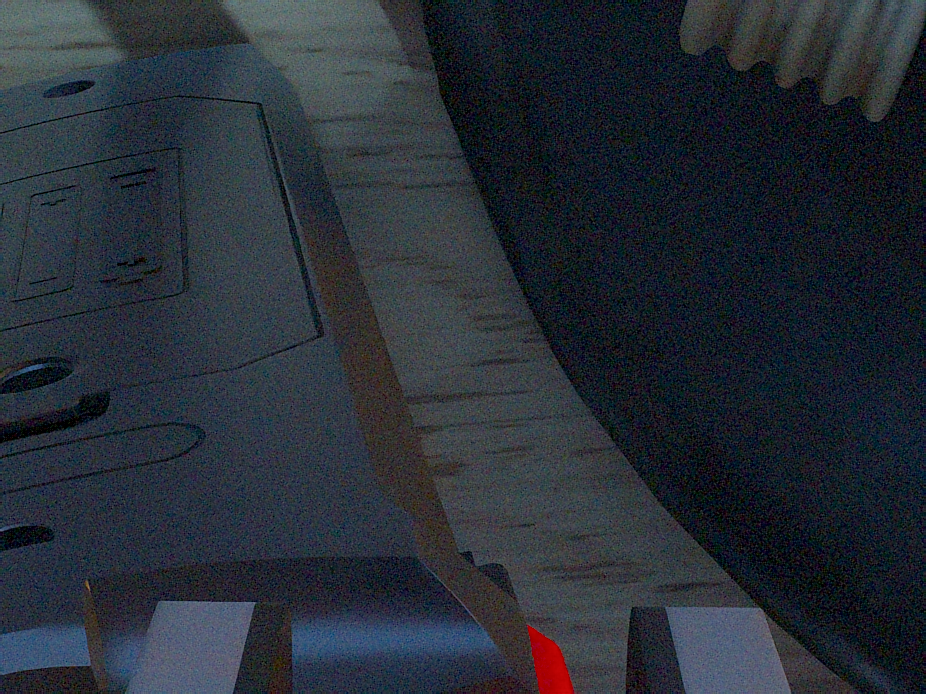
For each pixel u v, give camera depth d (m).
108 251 0.223
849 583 0.326
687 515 0.318
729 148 0.309
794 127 0.307
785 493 0.322
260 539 0.154
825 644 0.324
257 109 0.265
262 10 0.304
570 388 0.327
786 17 0.271
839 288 0.315
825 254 0.314
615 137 0.310
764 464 0.321
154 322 0.203
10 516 0.170
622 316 0.316
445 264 0.318
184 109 0.268
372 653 0.149
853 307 0.316
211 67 0.285
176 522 0.158
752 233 0.314
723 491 0.319
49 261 0.224
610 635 0.340
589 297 0.314
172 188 0.240
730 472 0.320
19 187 0.250
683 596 0.340
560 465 0.330
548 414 0.328
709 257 0.314
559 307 0.313
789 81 0.275
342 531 0.153
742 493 0.321
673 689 0.113
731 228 0.313
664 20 0.303
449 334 0.322
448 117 0.312
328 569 0.150
